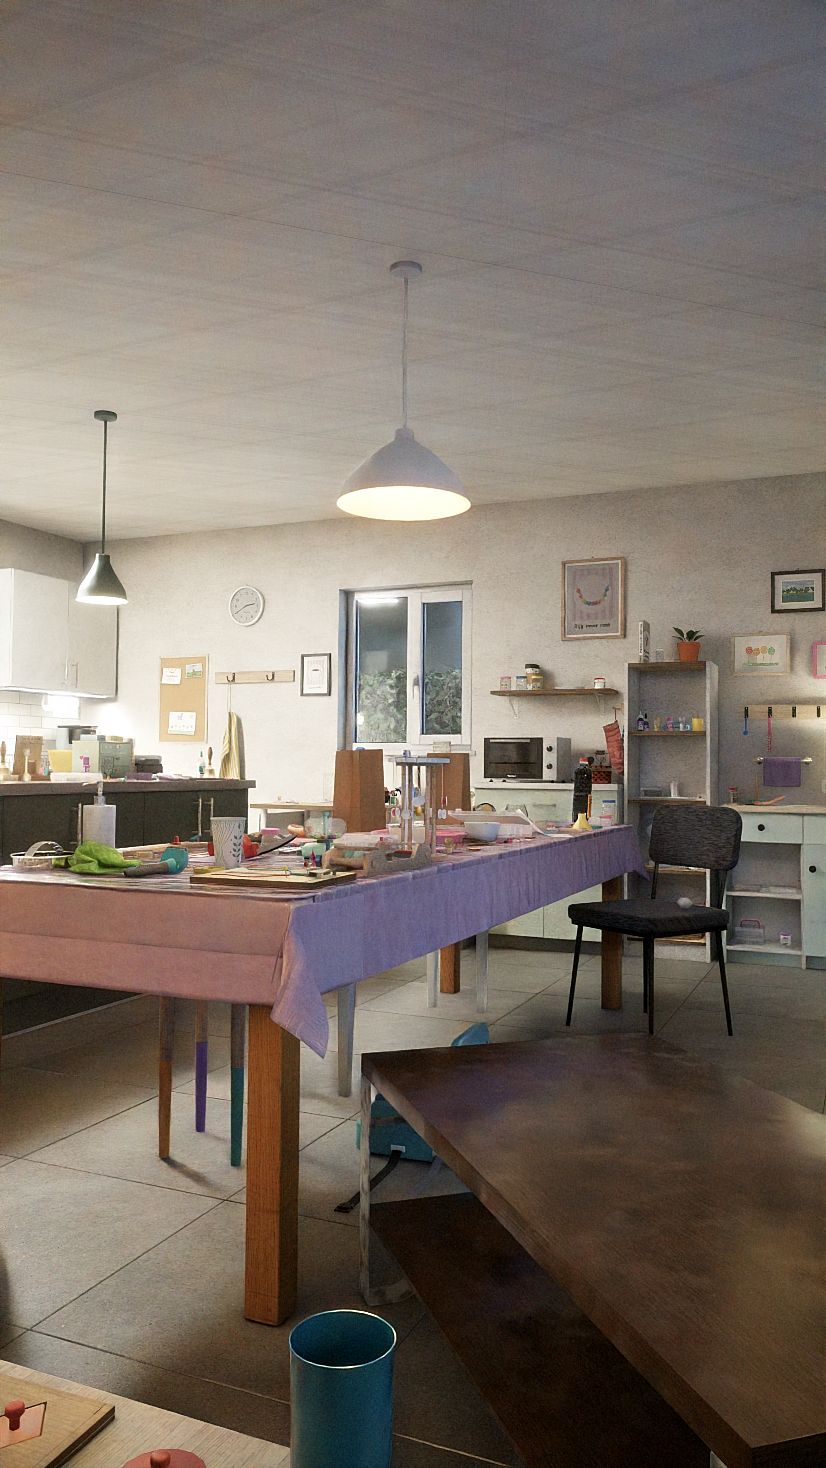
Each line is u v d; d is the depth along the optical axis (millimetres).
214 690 7018
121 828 4246
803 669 5552
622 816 5570
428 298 3544
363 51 2323
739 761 5665
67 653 6867
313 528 6760
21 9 2204
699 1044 3769
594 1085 1789
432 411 4668
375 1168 2576
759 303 3558
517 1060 1937
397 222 3051
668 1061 1940
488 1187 1368
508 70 2382
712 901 5463
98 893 1975
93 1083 3241
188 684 7092
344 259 3277
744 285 3427
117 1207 2335
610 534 5988
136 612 7296
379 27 2247
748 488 5696
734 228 3067
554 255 3239
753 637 5649
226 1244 2160
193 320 3737
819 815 5193
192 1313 1887
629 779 5612
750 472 5577
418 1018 4119
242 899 1855
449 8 2189
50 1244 2152
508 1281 1681
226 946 1856
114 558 7388
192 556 7126
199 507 6445
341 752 3470
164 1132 2633
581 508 6061
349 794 3466
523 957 5470
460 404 4575
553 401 4527
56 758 4635
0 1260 2081
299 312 3663
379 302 3578
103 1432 820
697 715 5492
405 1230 1862
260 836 2931
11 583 6445
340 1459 700
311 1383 706
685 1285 1098
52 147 2696
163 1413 845
